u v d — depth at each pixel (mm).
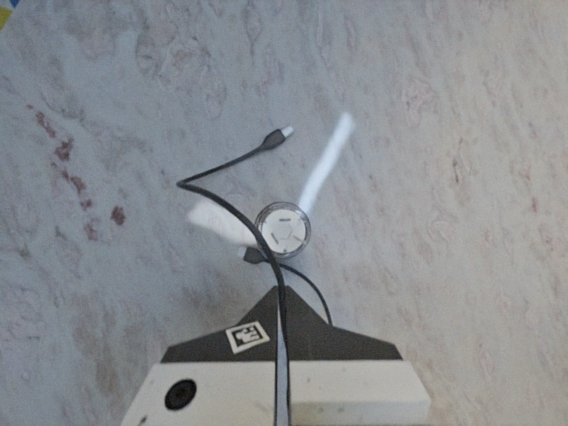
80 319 203
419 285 230
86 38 208
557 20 249
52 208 202
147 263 208
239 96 218
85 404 202
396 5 234
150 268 208
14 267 199
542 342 240
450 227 234
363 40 230
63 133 204
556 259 243
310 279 221
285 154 221
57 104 204
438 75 236
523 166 242
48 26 205
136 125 210
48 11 205
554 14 249
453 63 238
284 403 216
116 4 210
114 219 207
